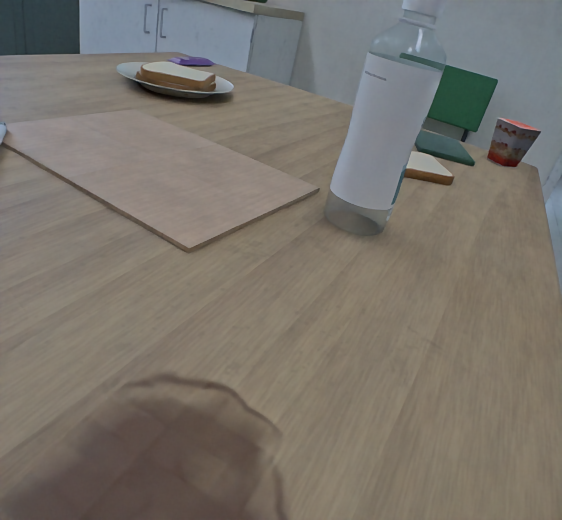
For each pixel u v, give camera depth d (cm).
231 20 172.4
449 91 181.6
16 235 30.3
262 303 29.7
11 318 23.7
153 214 36.0
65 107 55.8
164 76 70.7
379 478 20.3
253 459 19.8
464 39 178.3
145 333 25.0
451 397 25.8
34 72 67.2
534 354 31.3
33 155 40.8
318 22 201.1
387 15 187.3
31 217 32.6
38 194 35.7
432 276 38.0
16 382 20.4
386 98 34.9
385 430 22.7
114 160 43.6
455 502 20.0
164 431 20.0
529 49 169.7
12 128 45.3
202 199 40.2
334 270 35.3
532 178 76.7
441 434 23.3
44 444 18.2
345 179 39.5
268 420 21.7
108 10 195.6
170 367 23.3
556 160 181.0
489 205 58.1
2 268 27.0
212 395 22.3
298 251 36.7
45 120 49.2
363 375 25.9
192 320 26.8
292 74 216.6
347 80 206.1
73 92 62.2
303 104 87.1
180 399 21.7
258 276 32.3
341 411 23.2
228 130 61.5
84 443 18.7
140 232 34.0
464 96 180.0
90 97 61.7
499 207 58.4
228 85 78.0
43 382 20.8
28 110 52.1
